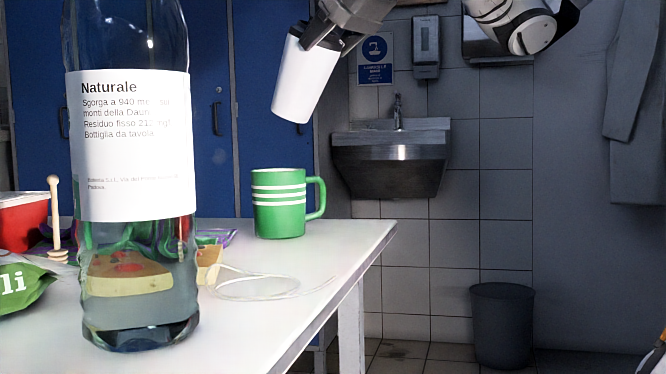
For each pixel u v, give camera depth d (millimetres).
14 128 2347
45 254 782
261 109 2108
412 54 2373
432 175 2198
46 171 2332
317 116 2065
